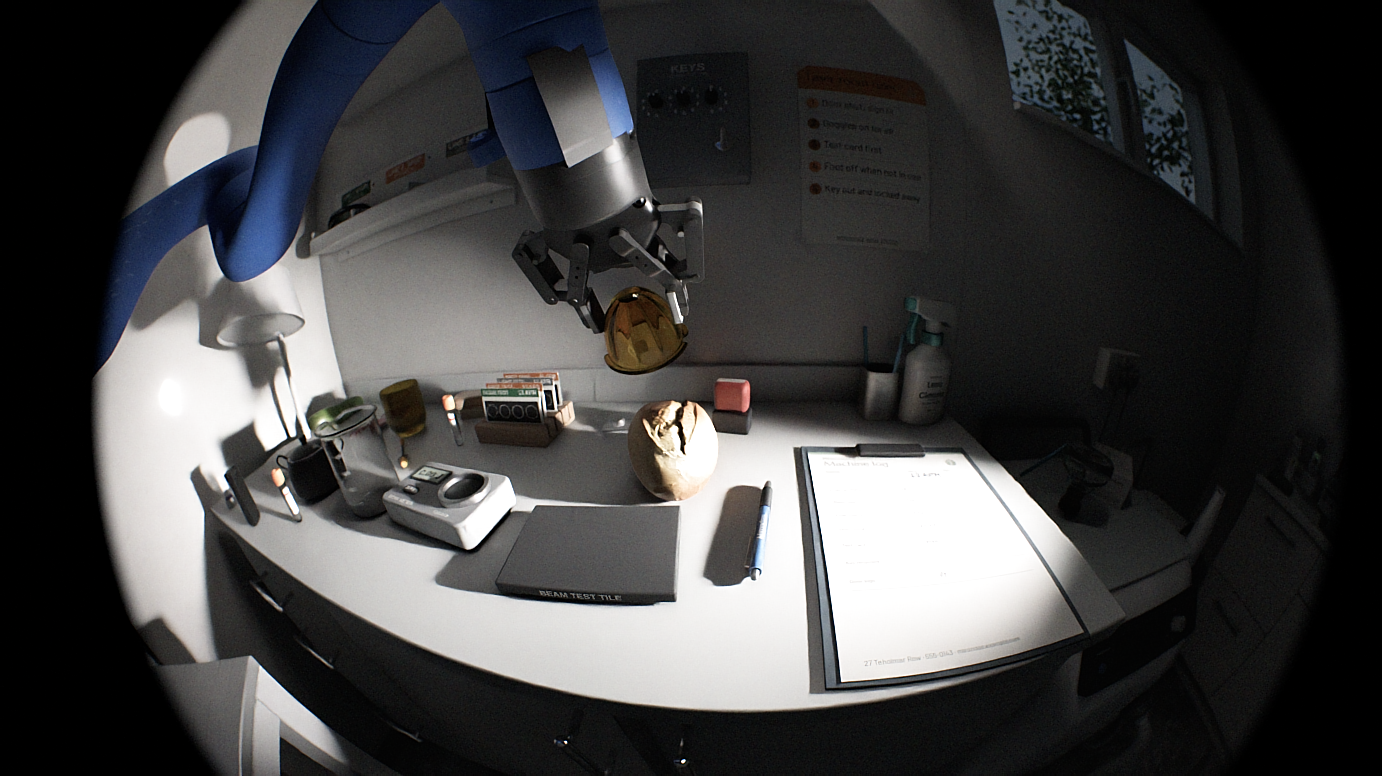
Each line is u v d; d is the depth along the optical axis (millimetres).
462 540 292
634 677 206
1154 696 432
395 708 440
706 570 300
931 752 309
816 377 607
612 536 316
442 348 624
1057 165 429
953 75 395
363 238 515
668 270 262
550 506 352
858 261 544
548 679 196
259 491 312
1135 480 645
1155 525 346
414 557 281
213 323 257
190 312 189
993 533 301
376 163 463
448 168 479
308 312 533
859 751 277
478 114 448
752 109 458
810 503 374
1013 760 294
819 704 184
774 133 472
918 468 418
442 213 513
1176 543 293
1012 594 231
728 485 413
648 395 631
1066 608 200
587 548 301
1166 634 218
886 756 296
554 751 329
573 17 103
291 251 443
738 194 514
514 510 366
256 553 218
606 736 269
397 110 420
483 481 348
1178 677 417
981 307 556
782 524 351
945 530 316
